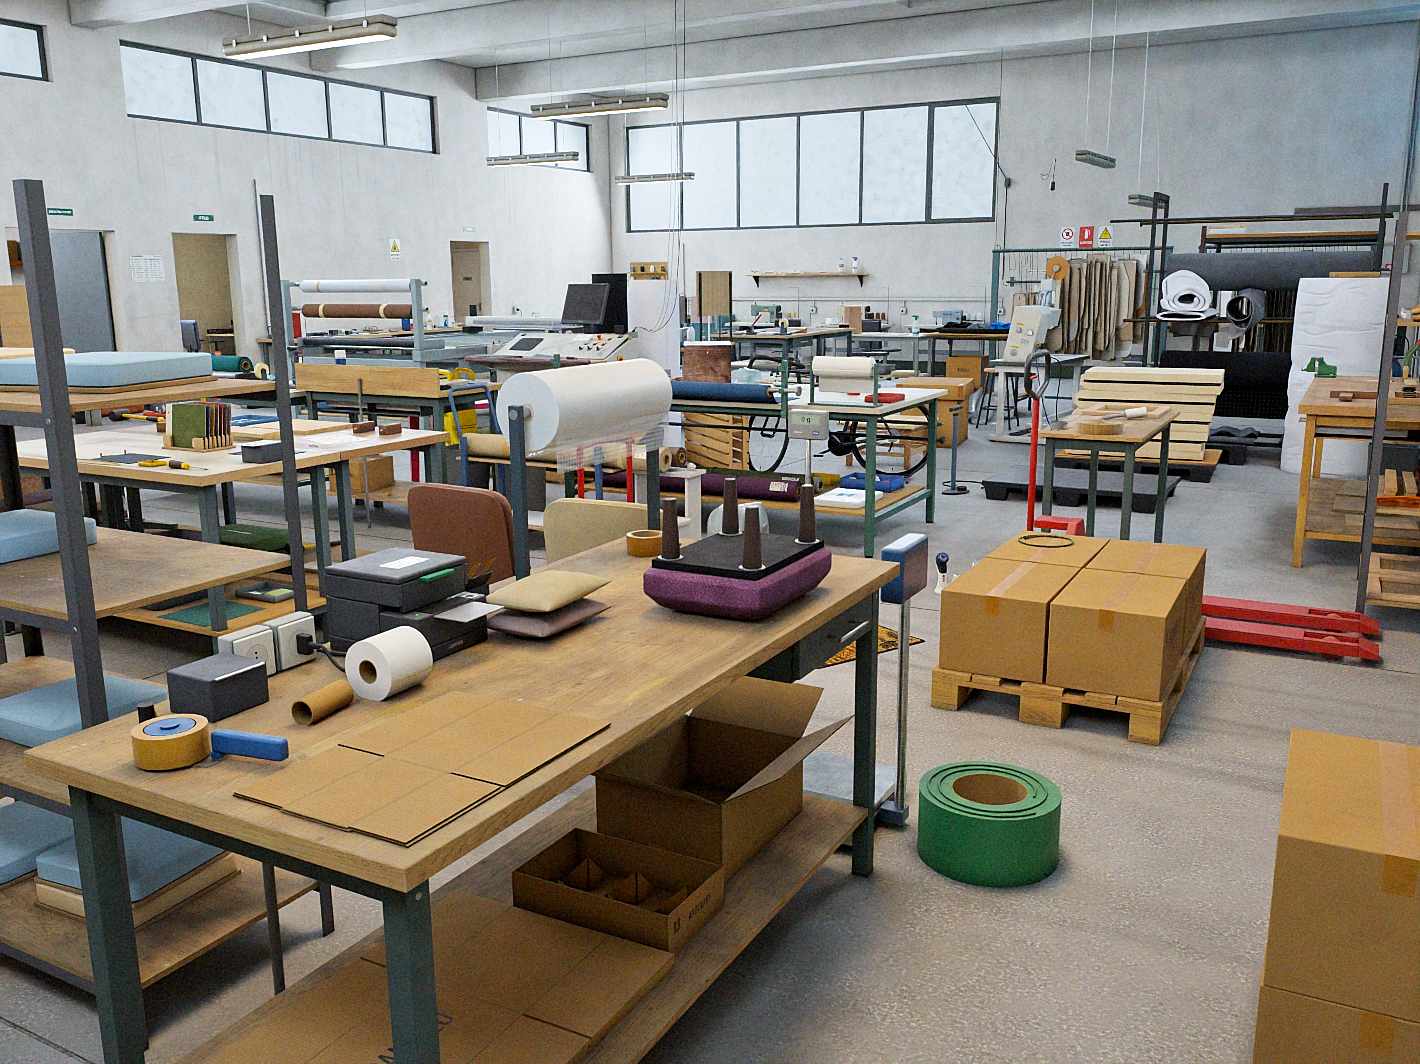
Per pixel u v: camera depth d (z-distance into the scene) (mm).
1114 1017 2543
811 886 3098
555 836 2958
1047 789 3222
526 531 2707
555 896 2535
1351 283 8787
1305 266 9989
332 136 15383
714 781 3206
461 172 17471
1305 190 15683
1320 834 2077
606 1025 2168
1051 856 3131
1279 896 2101
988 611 4221
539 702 2049
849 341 14768
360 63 14512
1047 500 5877
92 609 2265
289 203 14781
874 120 18434
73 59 12203
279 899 2768
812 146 19006
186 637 5305
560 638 2410
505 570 3807
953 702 4321
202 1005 2616
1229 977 2682
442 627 2281
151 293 13231
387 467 7902
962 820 3079
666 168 20358
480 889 2706
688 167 20150
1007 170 17496
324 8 13975
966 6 13762
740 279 19952
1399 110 15014
